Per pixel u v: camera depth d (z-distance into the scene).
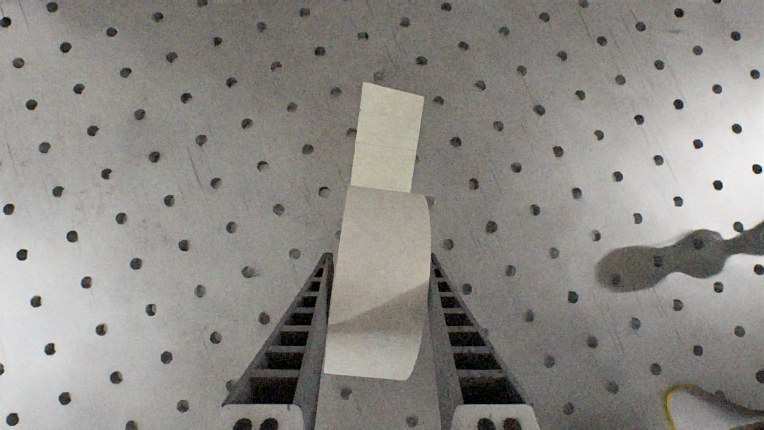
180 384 0.378
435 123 0.419
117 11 0.420
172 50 0.417
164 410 0.375
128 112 0.407
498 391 0.113
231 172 0.404
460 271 0.401
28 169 0.396
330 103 0.417
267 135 0.410
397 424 0.381
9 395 0.371
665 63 0.438
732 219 0.419
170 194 0.399
